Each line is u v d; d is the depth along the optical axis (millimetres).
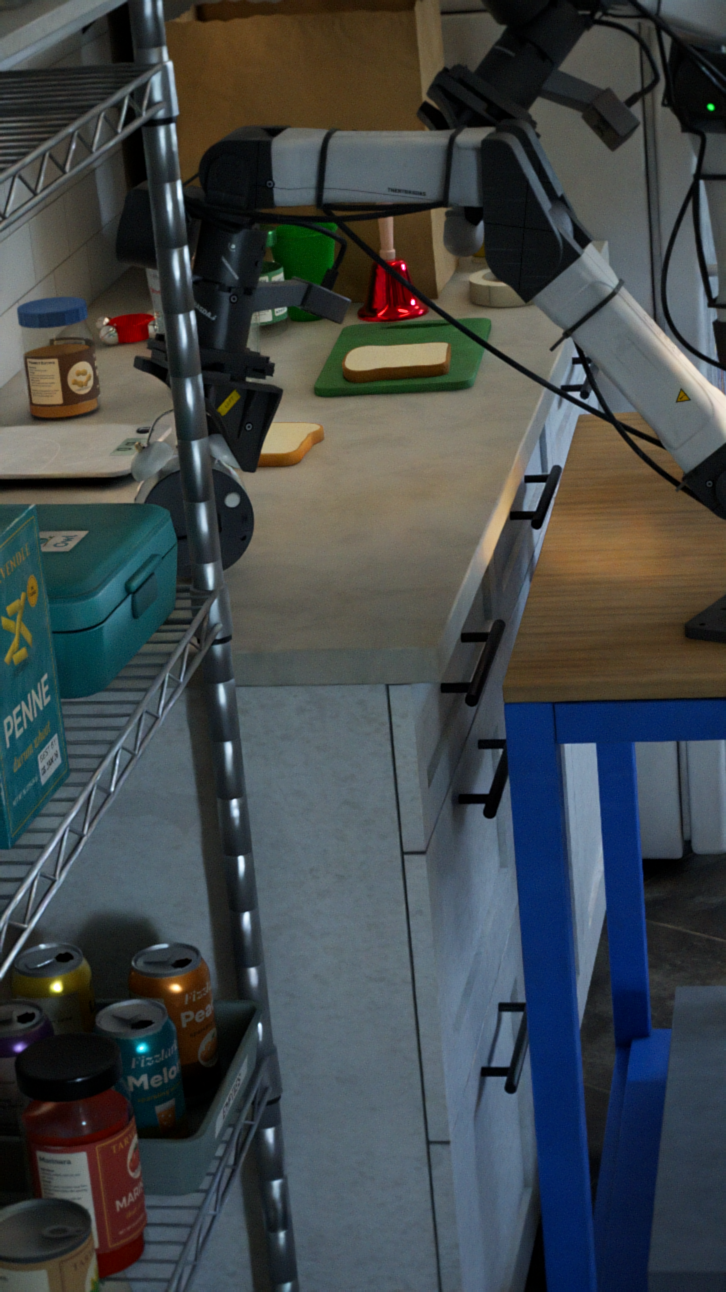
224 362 2473
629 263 3755
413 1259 2545
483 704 2744
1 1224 2005
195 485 2272
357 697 2370
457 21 3685
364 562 2558
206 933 2468
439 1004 2460
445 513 2673
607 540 2688
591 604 2525
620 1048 3303
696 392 2414
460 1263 2540
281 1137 2473
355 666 2356
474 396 3050
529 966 2442
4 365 3267
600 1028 3660
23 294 3342
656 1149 3063
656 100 3679
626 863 3230
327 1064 2492
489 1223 2762
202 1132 2211
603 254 3654
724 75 2694
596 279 2396
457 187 2394
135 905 2470
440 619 2400
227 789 2358
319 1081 2499
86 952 2493
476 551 2562
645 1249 2882
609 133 2506
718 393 2445
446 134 2402
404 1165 2514
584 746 3621
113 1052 2107
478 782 2756
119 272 3748
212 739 2348
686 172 3703
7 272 3285
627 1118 3129
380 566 2544
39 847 1848
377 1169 2520
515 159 2358
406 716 2370
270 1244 2502
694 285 3752
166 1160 2213
